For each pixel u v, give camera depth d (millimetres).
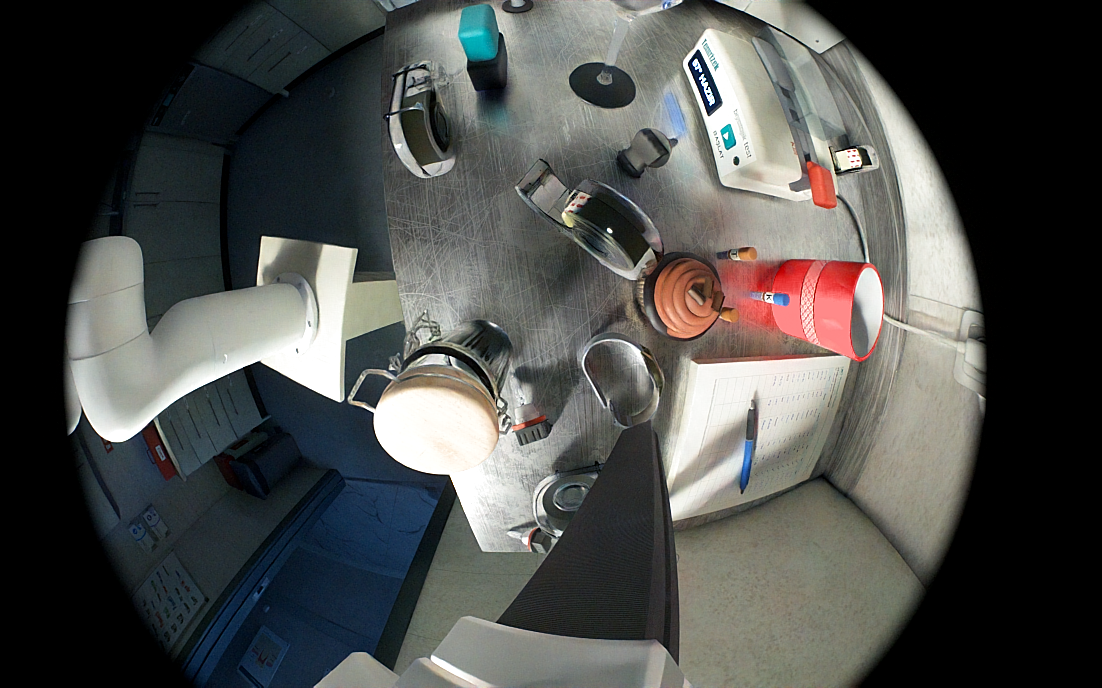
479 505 277
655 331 202
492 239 188
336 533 1845
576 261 190
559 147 160
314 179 904
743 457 222
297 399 1347
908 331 93
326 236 1012
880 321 87
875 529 106
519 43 120
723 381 197
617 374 216
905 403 101
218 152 617
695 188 159
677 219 171
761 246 166
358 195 944
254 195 906
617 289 194
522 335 211
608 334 194
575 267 191
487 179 172
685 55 105
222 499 1044
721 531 261
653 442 84
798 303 144
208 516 835
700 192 160
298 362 313
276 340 235
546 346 213
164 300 547
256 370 1315
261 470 1109
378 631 1280
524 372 221
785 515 232
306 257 262
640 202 170
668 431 231
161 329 88
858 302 110
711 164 149
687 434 216
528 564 841
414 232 188
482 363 129
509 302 203
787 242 159
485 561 871
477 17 68
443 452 113
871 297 92
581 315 203
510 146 162
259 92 460
